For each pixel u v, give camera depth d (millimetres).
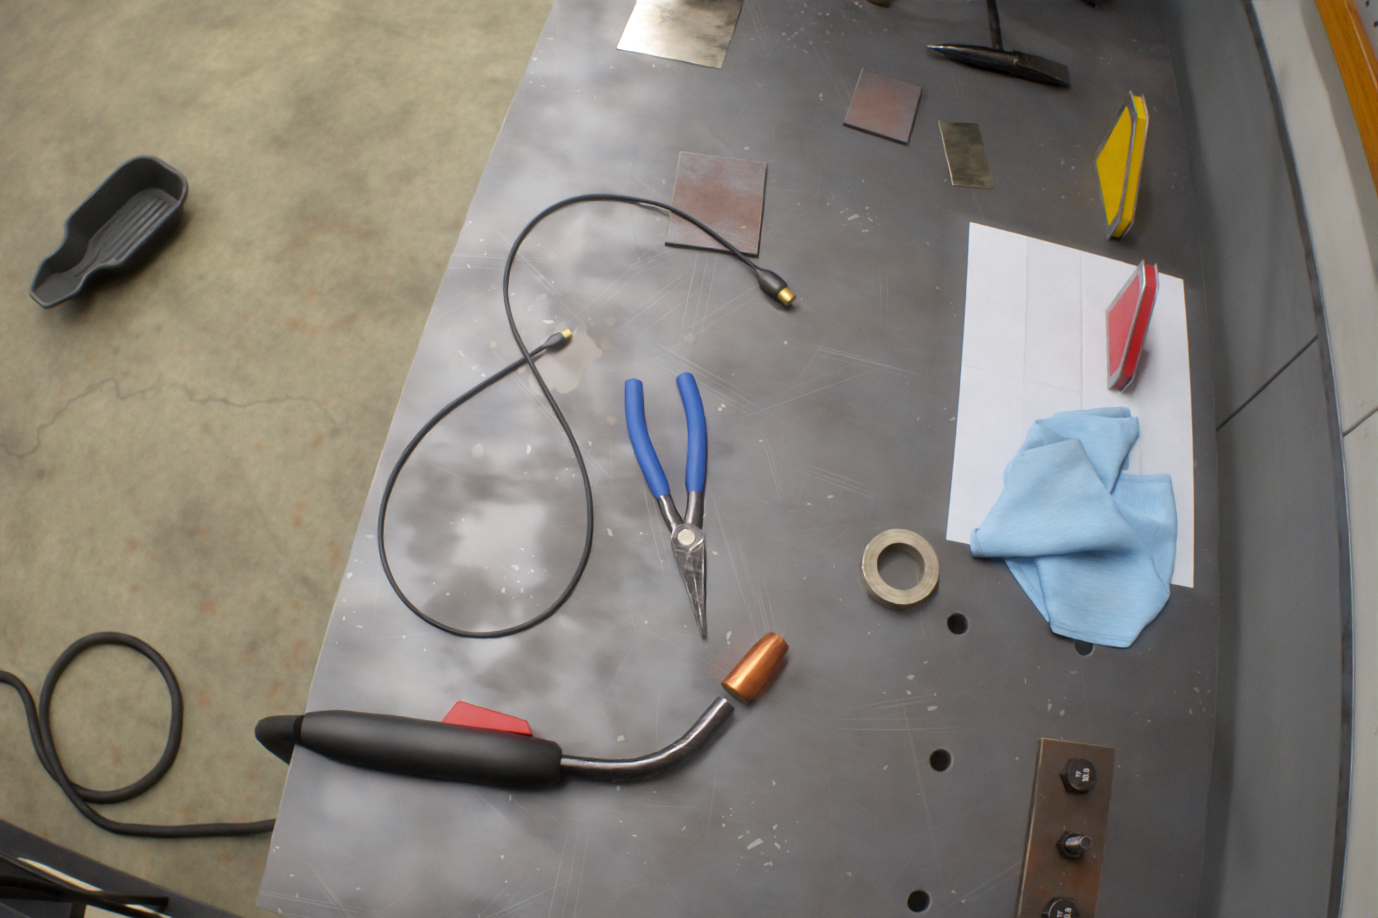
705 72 906
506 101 2015
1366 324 609
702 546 710
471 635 683
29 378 1709
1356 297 626
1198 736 678
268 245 1848
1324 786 555
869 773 662
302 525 1627
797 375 780
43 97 2009
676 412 762
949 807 654
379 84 2026
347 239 1859
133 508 1619
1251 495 753
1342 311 645
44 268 1736
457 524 718
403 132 1972
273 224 1868
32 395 1695
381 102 2005
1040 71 917
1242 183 838
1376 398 587
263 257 1836
